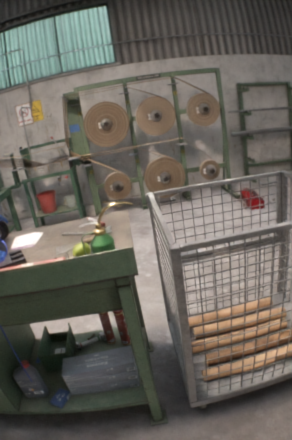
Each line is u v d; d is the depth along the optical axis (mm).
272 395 1239
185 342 990
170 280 1172
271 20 3780
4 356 1185
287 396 1207
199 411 1248
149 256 2773
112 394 1211
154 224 1434
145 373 1081
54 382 1301
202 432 1133
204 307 1981
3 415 1279
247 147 4523
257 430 1076
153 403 1163
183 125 4289
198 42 3856
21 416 1283
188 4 3620
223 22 3773
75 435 1180
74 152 3654
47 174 3477
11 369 1211
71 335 1520
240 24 3782
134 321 978
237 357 1296
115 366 1190
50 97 3898
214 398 1144
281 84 4150
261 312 1514
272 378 1161
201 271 2402
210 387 1193
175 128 4292
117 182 3683
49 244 1195
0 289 853
